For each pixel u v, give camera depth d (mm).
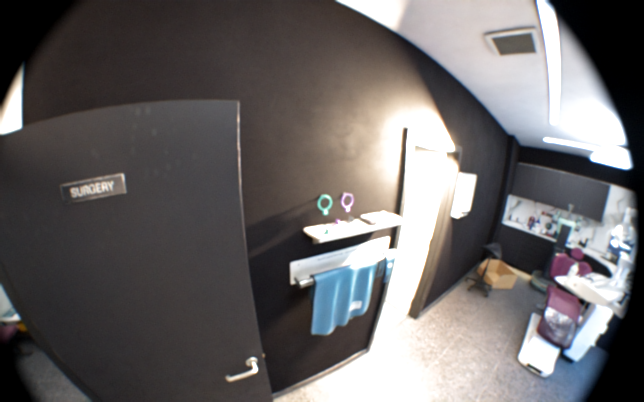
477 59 875
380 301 1584
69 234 331
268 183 823
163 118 397
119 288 443
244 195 789
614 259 1308
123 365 487
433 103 1187
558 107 918
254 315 732
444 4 511
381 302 1581
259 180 800
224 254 600
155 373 566
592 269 1561
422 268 2252
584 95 550
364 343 1745
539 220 2833
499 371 1310
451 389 1299
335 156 937
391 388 1436
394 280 2481
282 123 766
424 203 1955
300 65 708
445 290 2563
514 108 1420
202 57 531
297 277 1052
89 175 333
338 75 801
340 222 1077
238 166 542
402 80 987
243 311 700
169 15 405
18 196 216
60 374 904
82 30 261
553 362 1041
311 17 638
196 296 587
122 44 370
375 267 1186
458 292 2699
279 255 960
